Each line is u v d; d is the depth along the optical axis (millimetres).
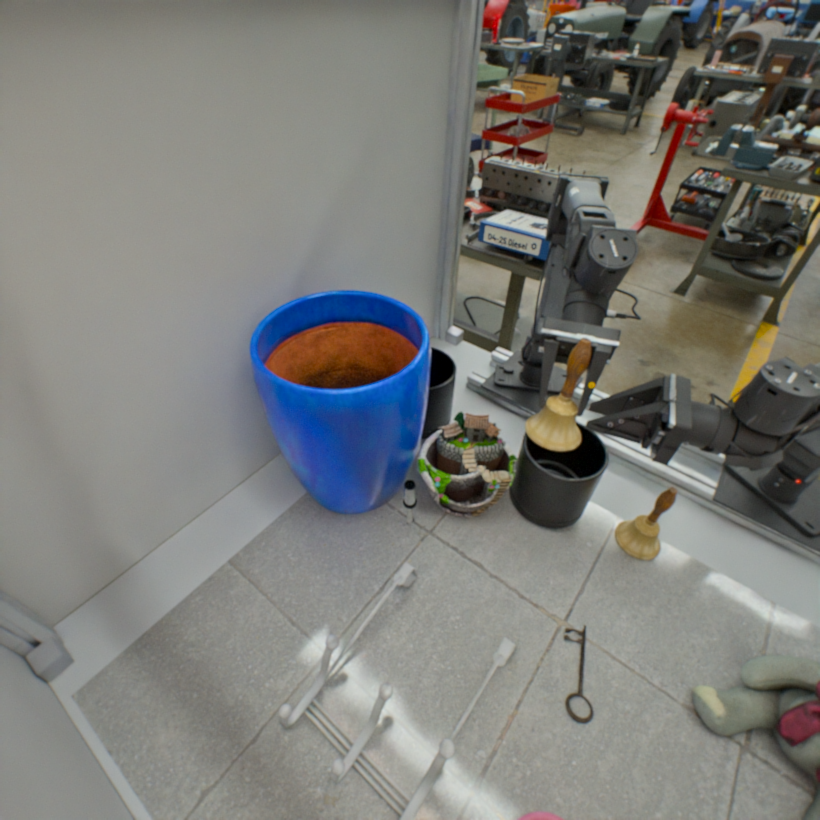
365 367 910
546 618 746
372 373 916
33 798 405
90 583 739
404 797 571
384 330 837
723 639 729
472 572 800
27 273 493
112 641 705
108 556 744
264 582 778
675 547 846
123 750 607
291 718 625
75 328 555
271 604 751
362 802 575
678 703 663
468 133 954
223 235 656
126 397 647
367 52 715
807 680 613
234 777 590
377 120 792
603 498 922
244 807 569
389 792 575
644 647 717
